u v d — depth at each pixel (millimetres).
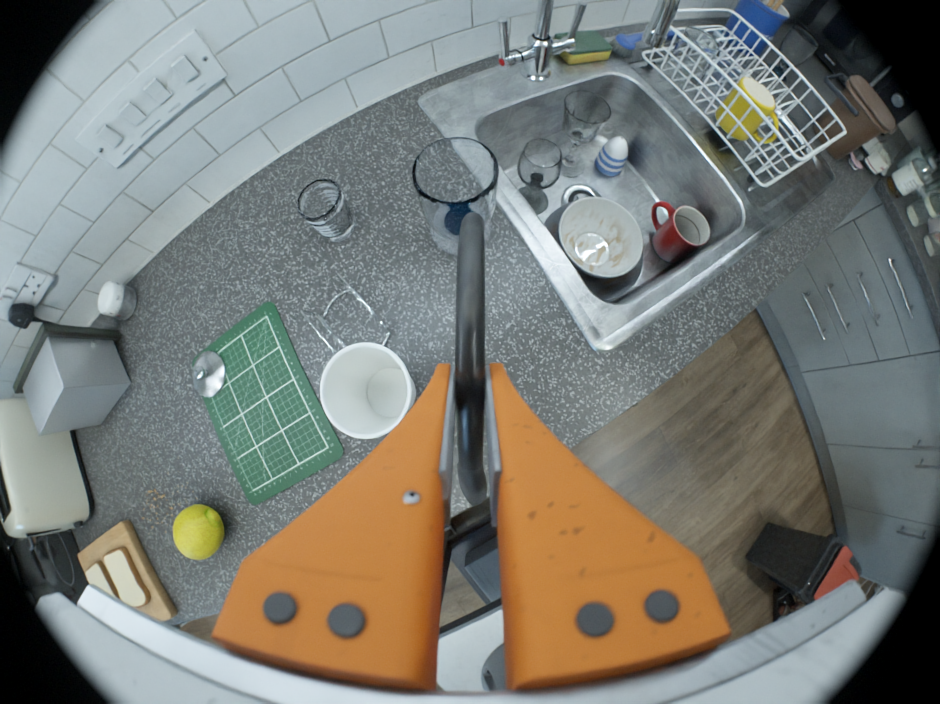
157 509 415
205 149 391
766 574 1143
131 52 193
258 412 432
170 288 470
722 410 1283
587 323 434
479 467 105
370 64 428
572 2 443
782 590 1074
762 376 1295
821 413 1079
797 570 832
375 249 462
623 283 605
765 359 1305
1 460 243
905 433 632
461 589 1218
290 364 440
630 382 426
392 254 460
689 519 1221
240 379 440
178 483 422
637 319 434
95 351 391
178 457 428
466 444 95
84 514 385
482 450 99
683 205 587
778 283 438
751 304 434
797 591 758
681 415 1289
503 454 61
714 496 1230
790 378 1281
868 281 672
